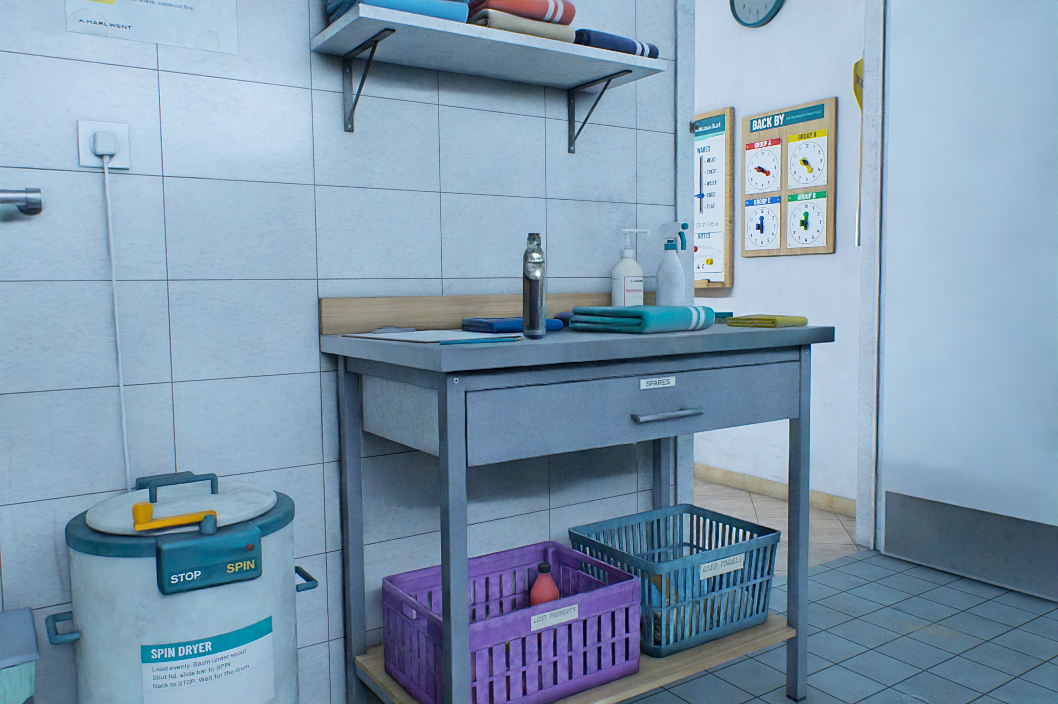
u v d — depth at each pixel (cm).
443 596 142.8
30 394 150.0
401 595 164.8
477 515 203.9
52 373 151.8
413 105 188.5
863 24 330.3
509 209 204.2
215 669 130.3
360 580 181.3
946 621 239.4
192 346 164.9
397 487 191.5
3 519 148.8
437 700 153.7
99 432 156.6
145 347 160.2
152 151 159.0
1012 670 208.9
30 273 149.0
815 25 348.8
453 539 140.2
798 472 190.3
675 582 203.3
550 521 216.3
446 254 195.2
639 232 206.4
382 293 186.8
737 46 384.4
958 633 231.0
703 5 400.6
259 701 136.0
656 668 174.3
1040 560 253.7
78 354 153.9
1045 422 250.6
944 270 273.1
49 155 149.6
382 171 185.2
